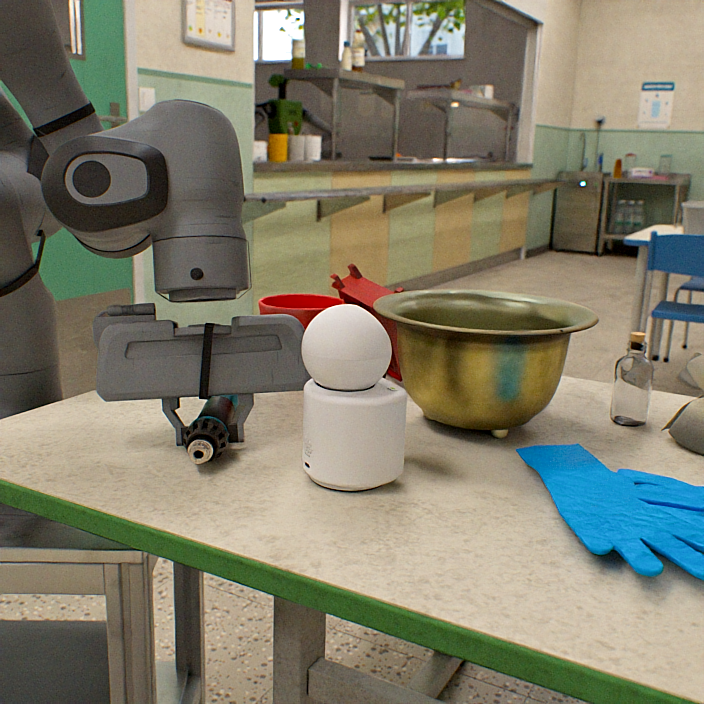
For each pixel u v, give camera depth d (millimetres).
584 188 7790
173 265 730
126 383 746
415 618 511
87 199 703
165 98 3100
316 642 971
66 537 835
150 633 866
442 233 5671
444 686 1459
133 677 851
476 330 733
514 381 774
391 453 681
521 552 592
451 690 1449
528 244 7505
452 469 743
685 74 7570
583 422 886
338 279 1022
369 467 672
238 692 1425
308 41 9379
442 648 506
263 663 1507
